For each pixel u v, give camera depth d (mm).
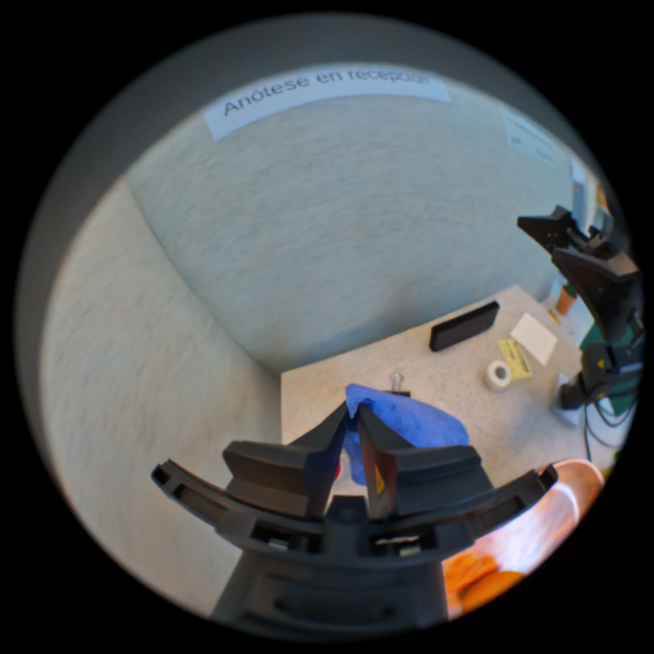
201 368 251
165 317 202
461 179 202
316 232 262
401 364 336
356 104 118
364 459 79
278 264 288
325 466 59
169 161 117
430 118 123
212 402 245
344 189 220
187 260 240
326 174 201
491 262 341
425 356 327
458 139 143
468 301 426
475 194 221
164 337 192
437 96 82
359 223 261
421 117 125
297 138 155
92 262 72
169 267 225
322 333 412
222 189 183
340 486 213
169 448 130
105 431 58
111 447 56
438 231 280
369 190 224
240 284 297
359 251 295
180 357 213
